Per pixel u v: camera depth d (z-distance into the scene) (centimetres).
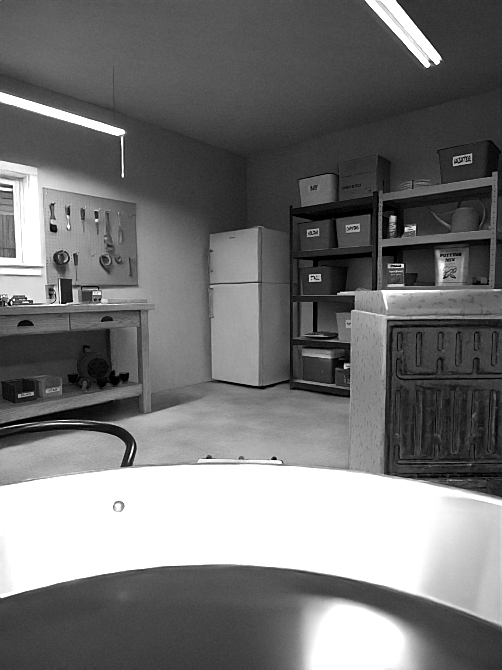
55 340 357.4
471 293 162.3
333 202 397.9
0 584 29.4
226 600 29.0
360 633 26.0
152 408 374.4
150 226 422.3
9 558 30.4
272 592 29.8
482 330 158.8
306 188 420.2
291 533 33.5
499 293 162.0
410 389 161.4
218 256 463.4
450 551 29.6
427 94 356.9
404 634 25.8
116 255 393.5
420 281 397.6
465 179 329.2
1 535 30.9
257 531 33.9
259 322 435.6
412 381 161.1
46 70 312.2
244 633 26.1
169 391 440.7
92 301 334.4
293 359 483.3
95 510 33.8
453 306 158.3
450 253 348.3
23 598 29.1
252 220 521.4
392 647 24.9
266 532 33.8
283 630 26.3
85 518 33.3
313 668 23.5
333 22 260.6
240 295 447.1
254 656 24.4
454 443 163.6
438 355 160.0
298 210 423.2
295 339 436.7
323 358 427.7
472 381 160.5
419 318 158.3
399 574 30.1
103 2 239.7
